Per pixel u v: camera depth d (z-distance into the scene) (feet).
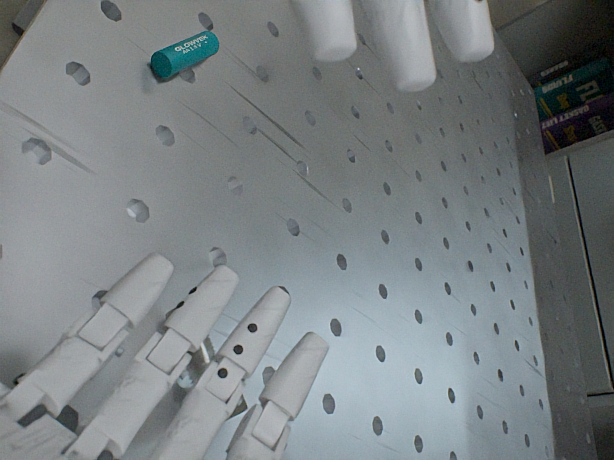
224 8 1.170
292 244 1.109
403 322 1.357
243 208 1.027
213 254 0.969
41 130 0.755
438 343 1.466
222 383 0.550
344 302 1.188
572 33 4.646
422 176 1.716
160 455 0.459
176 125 0.957
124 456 0.708
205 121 1.018
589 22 4.541
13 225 0.686
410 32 0.374
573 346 2.448
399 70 0.375
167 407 0.777
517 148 2.729
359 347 1.181
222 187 1.000
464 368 1.542
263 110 1.169
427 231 1.623
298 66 1.335
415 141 1.757
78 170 0.781
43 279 0.695
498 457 1.539
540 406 1.940
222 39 1.132
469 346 1.610
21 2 3.453
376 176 1.478
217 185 0.991
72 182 0.768
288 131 1.218
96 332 0.509
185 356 0.545
